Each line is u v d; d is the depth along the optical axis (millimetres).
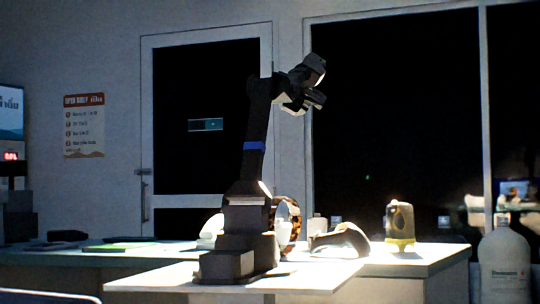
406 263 1813
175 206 5137
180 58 5178
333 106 4772
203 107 5090
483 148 4356
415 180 4544
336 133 4756
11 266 2432
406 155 4572
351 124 4719
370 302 1845
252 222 1560
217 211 5015
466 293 2280
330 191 4756
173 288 1387
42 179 5600
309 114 4795
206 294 2027
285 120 4837
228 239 1529
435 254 2021
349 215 4700
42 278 2561
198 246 2287
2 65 5800
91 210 5412
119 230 5310
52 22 5623
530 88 4302
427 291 1812
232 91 5007
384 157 4626
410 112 4573
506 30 4368
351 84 4730
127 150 5310
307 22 4826
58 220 5526
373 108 4667
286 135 4830
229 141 5001
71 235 2744
